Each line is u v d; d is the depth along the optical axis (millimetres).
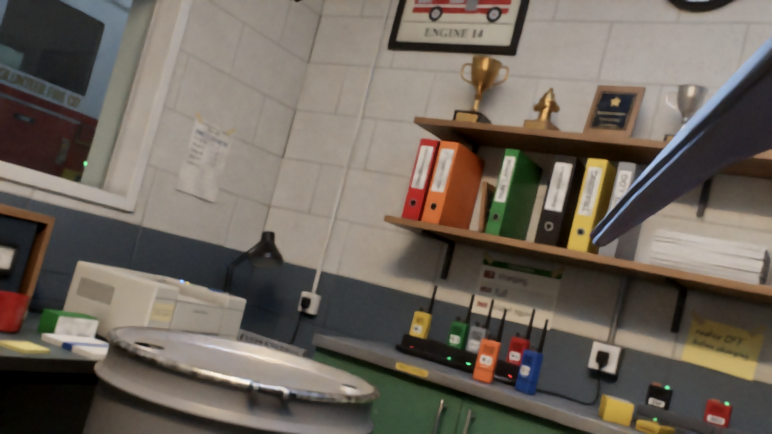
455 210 2727
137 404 1521
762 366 2292
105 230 2701
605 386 2503
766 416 2261
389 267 3006
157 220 2882
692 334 2401
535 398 2242
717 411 2211
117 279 2240
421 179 2700
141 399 1505
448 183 2643
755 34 2491
